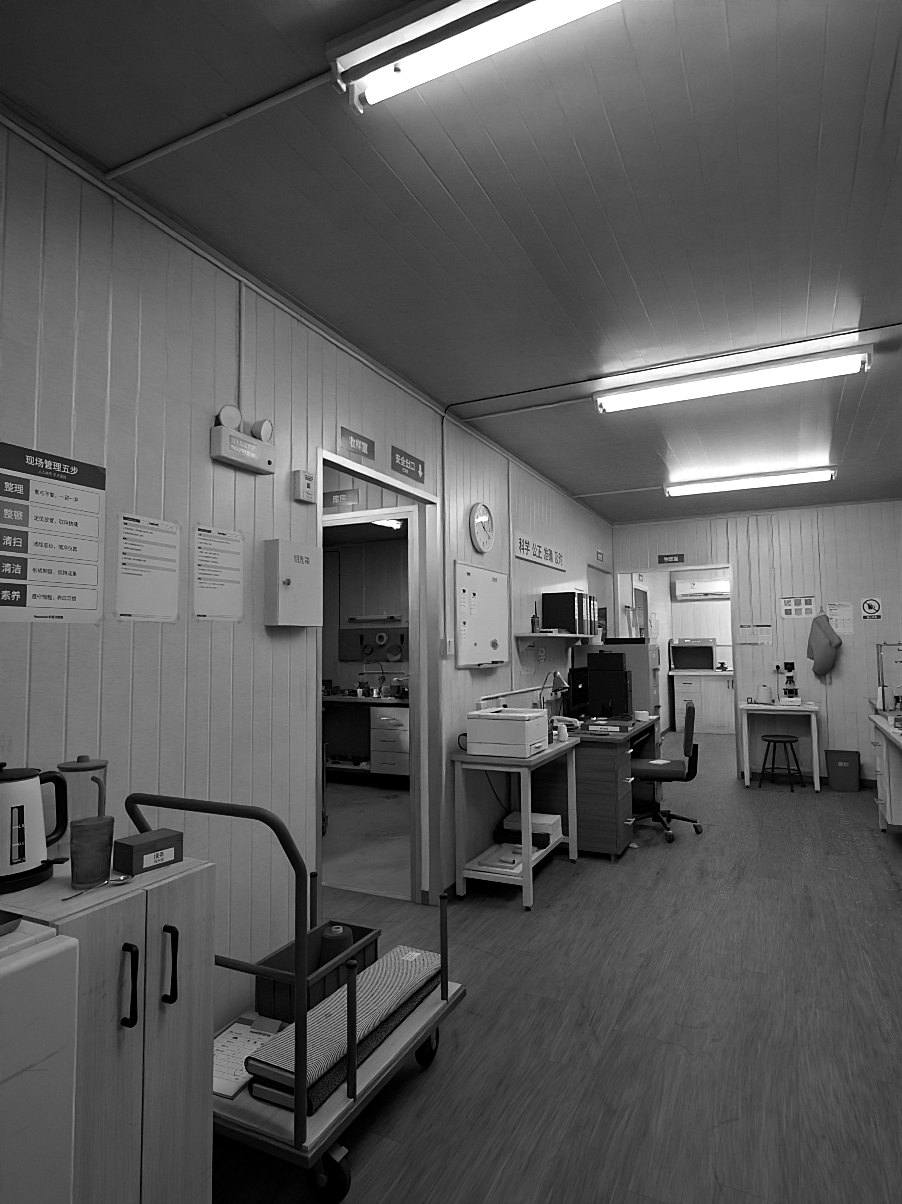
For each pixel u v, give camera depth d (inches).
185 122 67.06
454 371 128.54
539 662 198.10
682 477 212.50
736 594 267.56
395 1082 81.82
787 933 122.46
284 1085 66.03
